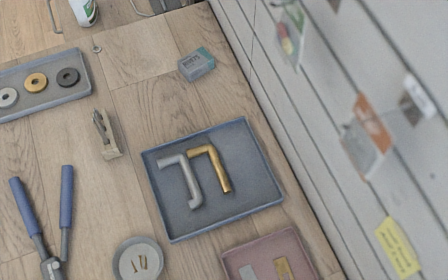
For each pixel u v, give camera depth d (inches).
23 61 39.47
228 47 39.73
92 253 31.41
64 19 43.75
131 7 44.29
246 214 31.92
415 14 14.51
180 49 39.73
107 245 31.65
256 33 31.58
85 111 36.90
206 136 35.37
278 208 32.64
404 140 17.80
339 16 19.44
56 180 34.06
